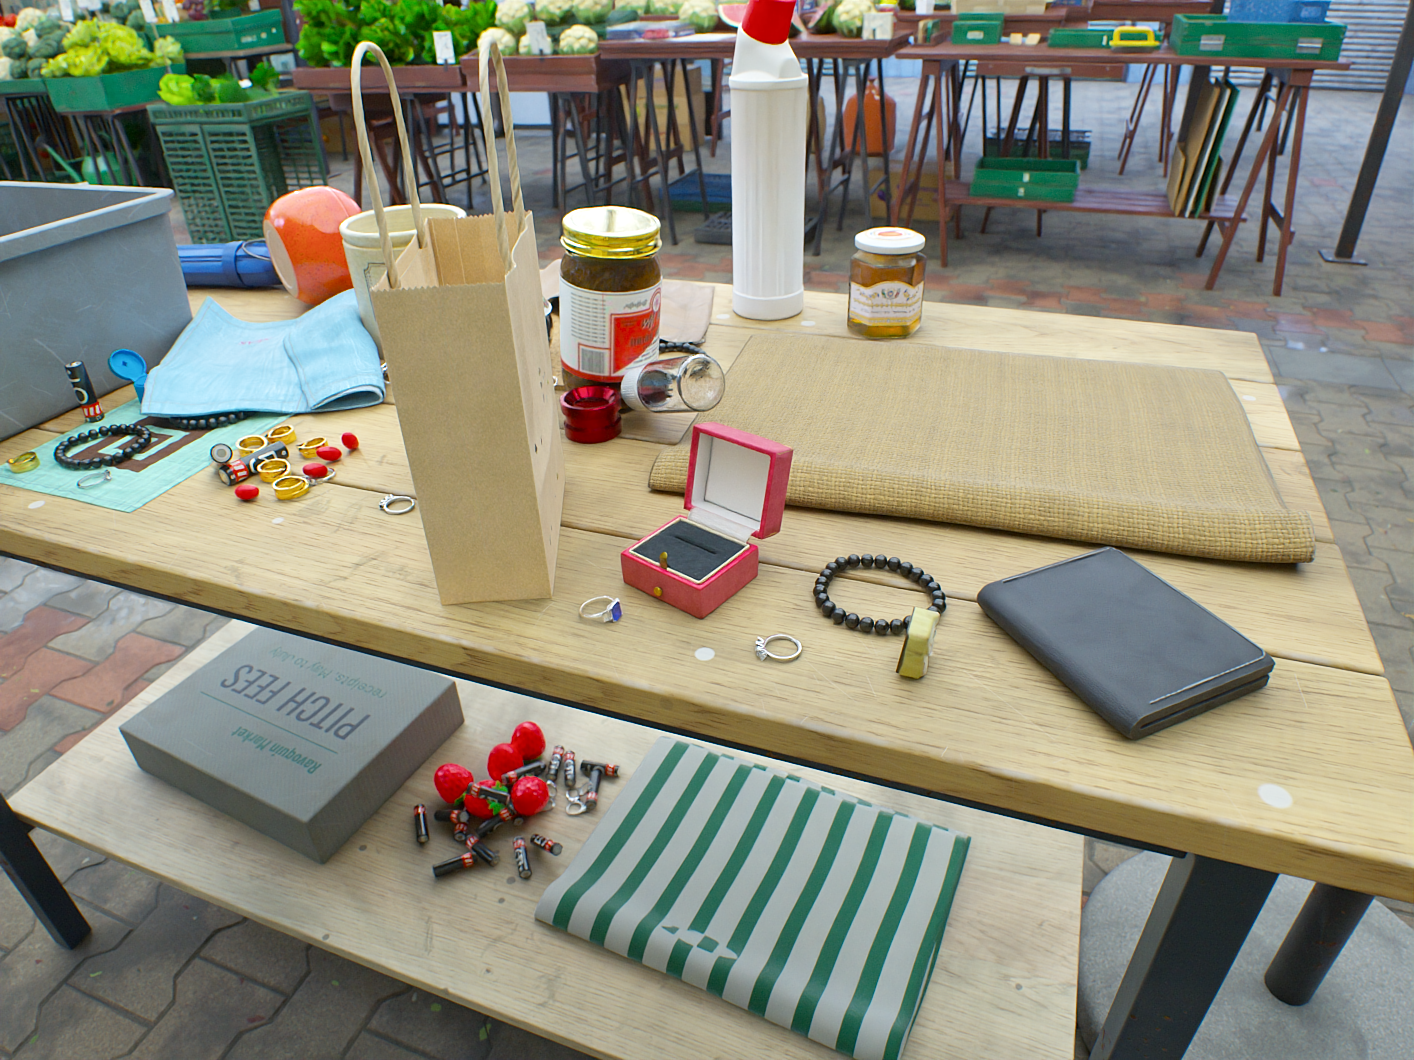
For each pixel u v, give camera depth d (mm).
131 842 1054
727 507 535
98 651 1752
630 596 505
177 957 1189
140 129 5748
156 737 1098
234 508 604
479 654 475
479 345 426
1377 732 397
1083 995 1061
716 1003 872
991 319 860
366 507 598
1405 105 7412
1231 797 370
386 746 1078
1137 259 3717
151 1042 1089
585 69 3757
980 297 3353
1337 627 459
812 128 4140
